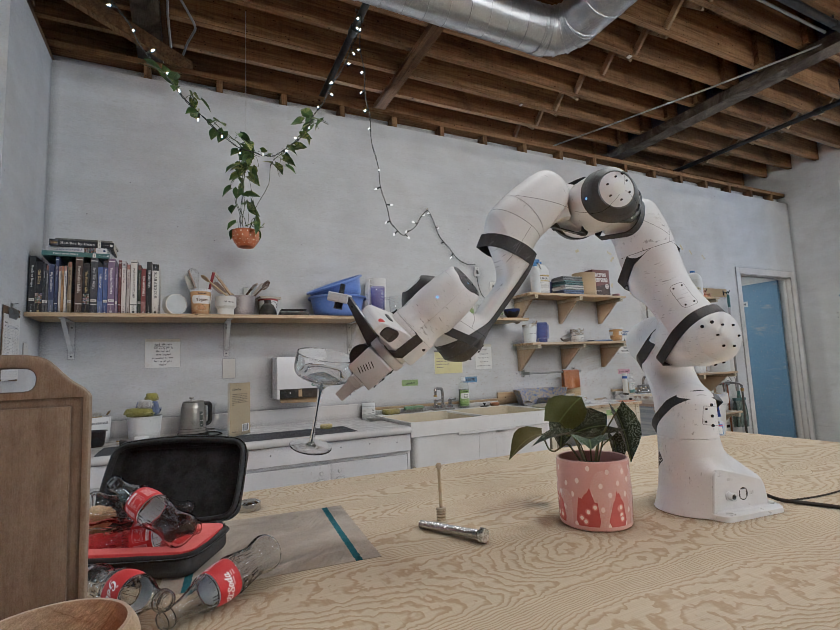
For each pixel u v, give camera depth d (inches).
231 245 118.00
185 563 27.96
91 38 127.74
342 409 124.50
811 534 31.08
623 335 172.34
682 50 148.16
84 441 21.86
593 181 35.10
